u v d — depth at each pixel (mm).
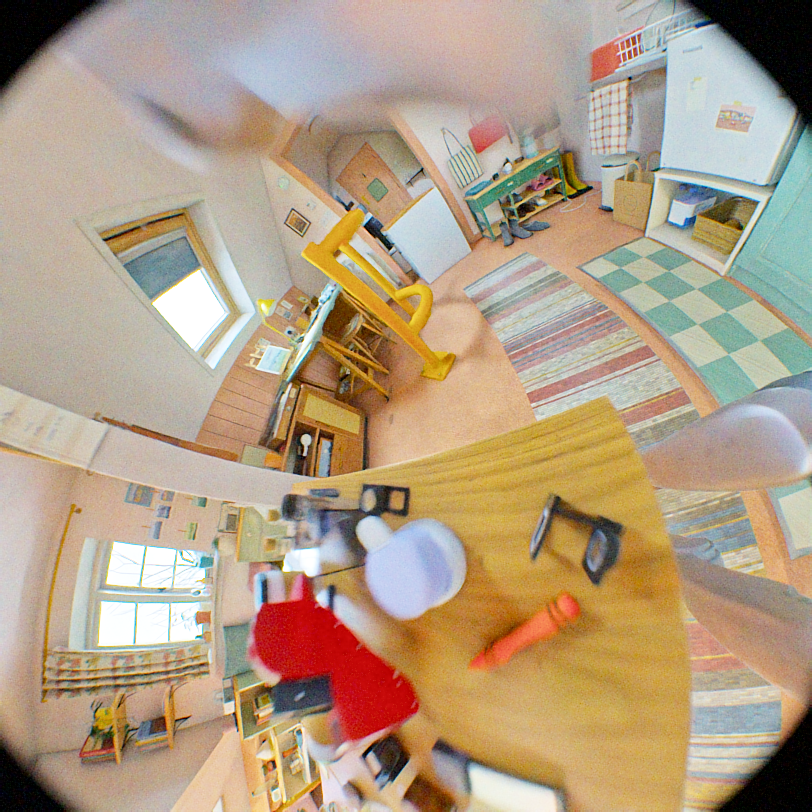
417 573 91
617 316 445
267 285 1349
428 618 107
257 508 884
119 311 274
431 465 172
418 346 1010
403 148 1431
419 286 1051
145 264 363
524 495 105
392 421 1364
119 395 337
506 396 806
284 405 1013
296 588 164
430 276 1622
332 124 866
